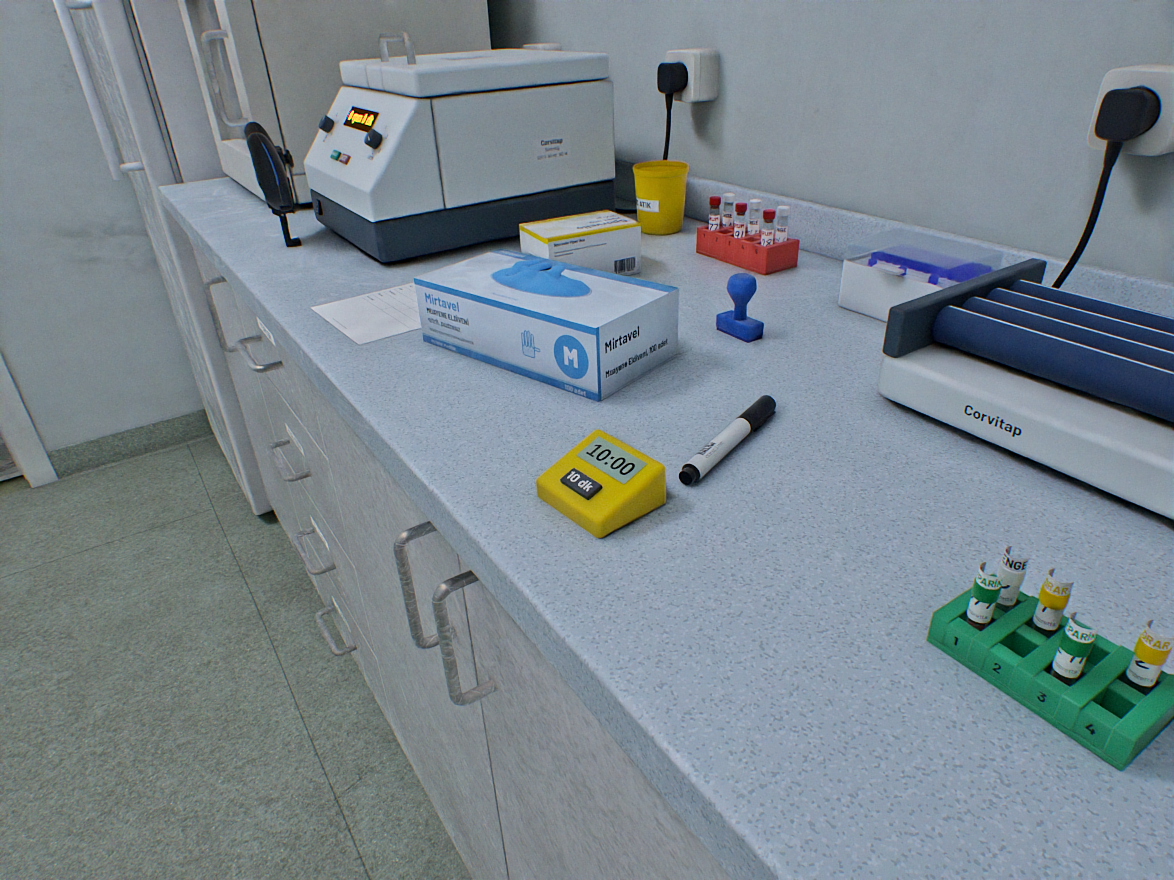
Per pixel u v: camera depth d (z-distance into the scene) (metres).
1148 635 0.337
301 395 1.062
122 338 2.261
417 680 0.988
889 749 0.347
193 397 2.440
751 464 0.560
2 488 2.283
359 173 1.000
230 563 1.929
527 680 0.595
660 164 1.125
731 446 0.568
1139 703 0.339
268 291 0.951
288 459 1.389
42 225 2.048
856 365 0.700
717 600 0.436
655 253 1.029
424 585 0.789
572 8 1.313
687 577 0.454
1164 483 0.465
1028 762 0.338
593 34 1.287
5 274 2.046
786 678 0.385
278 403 1.276
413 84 0.943
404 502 0.752
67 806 1.349
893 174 0.900
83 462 2.331
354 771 1.388
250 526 2.065
